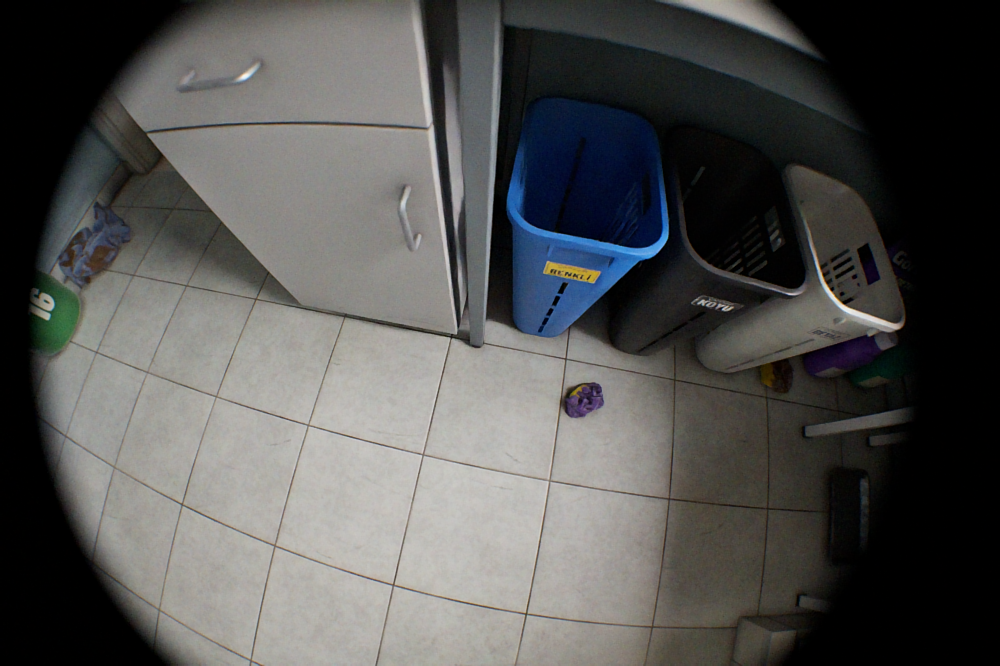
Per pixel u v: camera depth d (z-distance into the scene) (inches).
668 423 34.65
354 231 21.21
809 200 25.20
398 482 32.79
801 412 34.60
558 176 31.35
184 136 14.80
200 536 30.07
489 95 11.49
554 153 29.20
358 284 28.45
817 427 31.57
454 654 26.88
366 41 9.90
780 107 24.33
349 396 35.90
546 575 29.57
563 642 27.17
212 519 30.82
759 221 24.01
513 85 27.97
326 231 21.75
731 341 30.54
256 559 29.61
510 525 31.32
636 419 34.88
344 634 27.34
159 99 12.42
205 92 12.15
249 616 27.41
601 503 31.92
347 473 33.04
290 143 14.87
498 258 42.02
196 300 40.34
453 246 23.59
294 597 28.44
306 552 30.12
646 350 35.13
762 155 23.02
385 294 29.26
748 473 32.39
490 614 28.30
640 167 24.78
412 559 30.16
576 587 29.08
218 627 26.68
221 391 35.95
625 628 27.41
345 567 29.73
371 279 27.11
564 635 27.42
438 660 26.65
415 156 14.68
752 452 33.19
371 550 30.39
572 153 28.79
